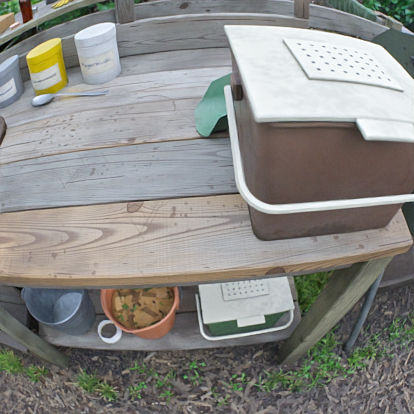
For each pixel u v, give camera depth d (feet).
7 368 3.146
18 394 2.981
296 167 0.976
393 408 2.733
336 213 1.214
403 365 3.123
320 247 1.337
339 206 0.957
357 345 3.560
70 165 1.692
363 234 1.363
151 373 3.523
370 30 3.399
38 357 3.239
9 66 1.912
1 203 1.553
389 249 1.317
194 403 3.269
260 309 2.755
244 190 0.969
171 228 1.425
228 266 1.306
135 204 1.511
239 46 1.043
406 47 1.857
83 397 3.228
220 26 2.298
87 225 1.448
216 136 1.790
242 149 1.366
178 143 1.752
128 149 1.741
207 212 1.470
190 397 3.320
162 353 3.700
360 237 1.354
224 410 3.200
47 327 3.309
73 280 1.311
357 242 1.340
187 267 1.309
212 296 2.852
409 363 3.111
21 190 1.602
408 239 1.325
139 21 2.205
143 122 1.879
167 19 2.214
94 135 1.834
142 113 1.935
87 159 1.712
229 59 2.333
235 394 3.329
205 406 3.244
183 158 1.681
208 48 2.469
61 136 1.855
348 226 1.310
